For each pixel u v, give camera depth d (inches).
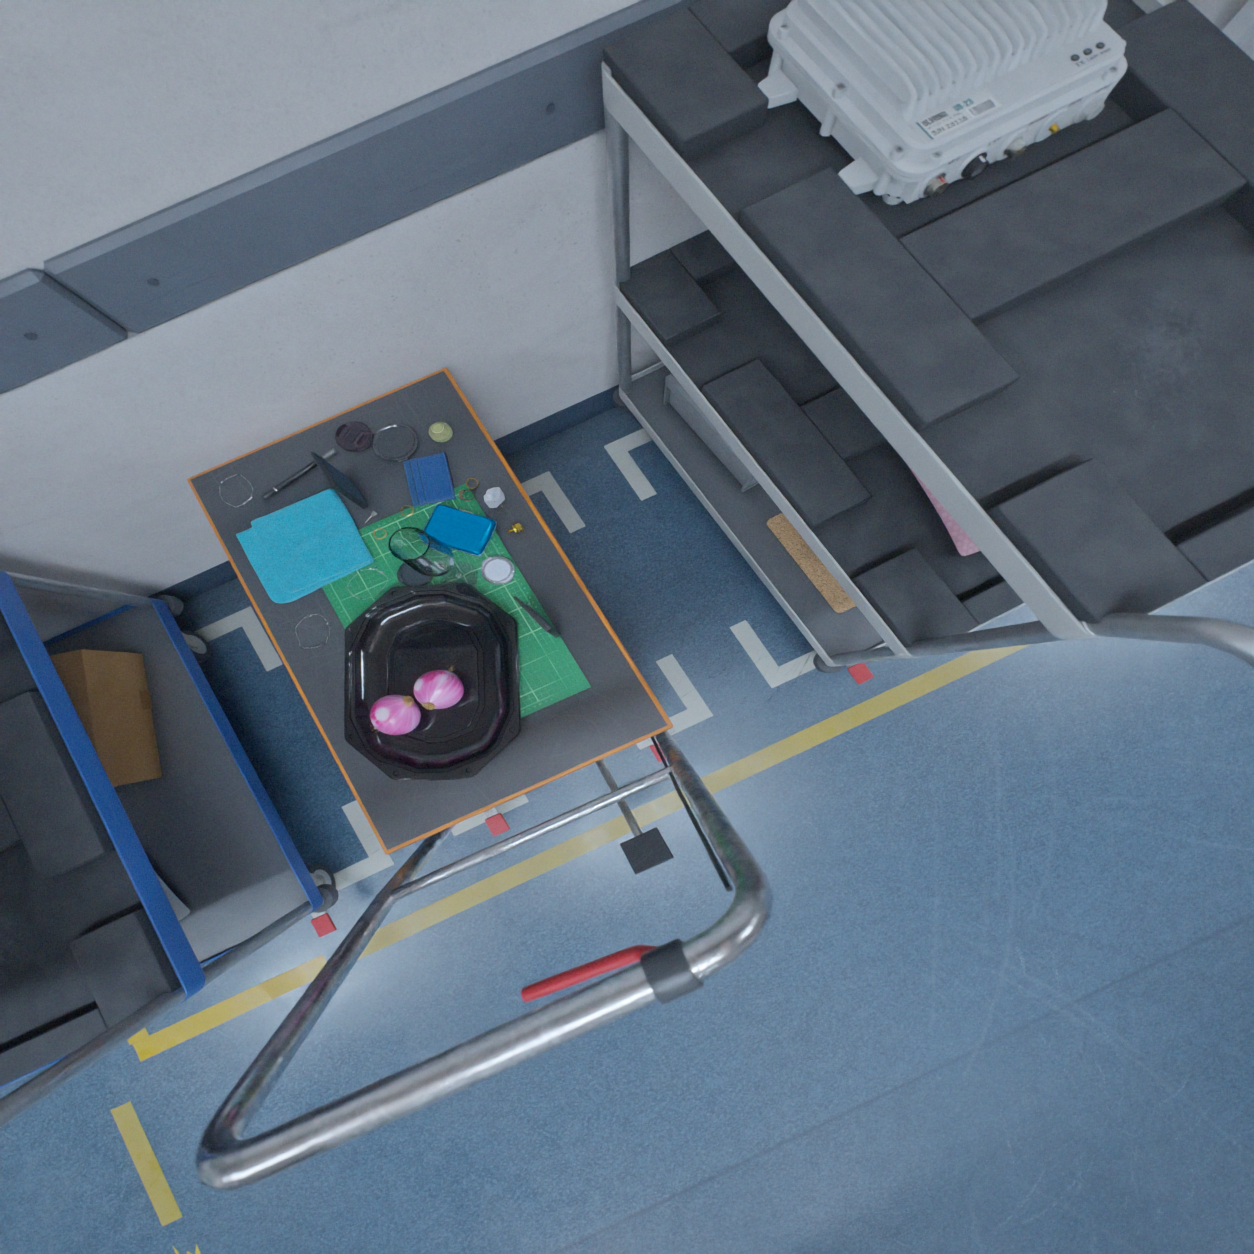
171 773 48.28
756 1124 49.51
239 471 38.73
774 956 51.33
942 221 22.30
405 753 35.13
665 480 57.98
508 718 34.57
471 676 35.86
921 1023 50.08
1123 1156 48.03
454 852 53.75
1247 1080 48.43
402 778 34.19
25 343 26.81
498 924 52.69
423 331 38.02
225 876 46.91
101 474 37.52
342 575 37.11
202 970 34.45
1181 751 52.31
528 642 36.14
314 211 26.89
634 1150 49.63
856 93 21.79
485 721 35.36
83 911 34.17
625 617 56.19
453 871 30.47
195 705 49.01
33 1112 52.11
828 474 34.87
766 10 23.99
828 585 48.06
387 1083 15.16
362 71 23.28
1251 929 50.02
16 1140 51.83
